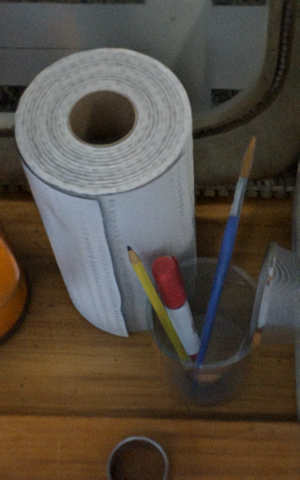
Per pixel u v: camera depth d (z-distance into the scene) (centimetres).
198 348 70.2
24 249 77.4
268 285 54.8
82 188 53.4
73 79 57.2
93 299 67.5
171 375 71.6
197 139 73.7
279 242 76.6
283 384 70.8
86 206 54.0
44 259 76.8
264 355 72.0
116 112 58.7
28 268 76.5
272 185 76.7
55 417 68.1
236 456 66.2
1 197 79.9
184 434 67.1
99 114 58.9
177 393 70.8
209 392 70.8
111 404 70.7
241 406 70.1
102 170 54.0
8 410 70.8
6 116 73.6
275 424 67.1
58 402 70.9
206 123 71.8
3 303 61.8
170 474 65.8
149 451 66.6
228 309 74.0
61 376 71.9
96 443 67.1
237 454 66.2
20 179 76.5
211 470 65.8
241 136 72.3
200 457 66.2
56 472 66.2
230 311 73.9
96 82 57.0
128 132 60.2
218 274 63.7
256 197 78.8
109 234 57.7
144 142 54.8
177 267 60.7
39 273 76.2
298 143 70.1
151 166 54.0
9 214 79.0
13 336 73.7
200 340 67.1
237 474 65.6
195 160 74.4
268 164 72.7
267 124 70.7
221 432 67.0
